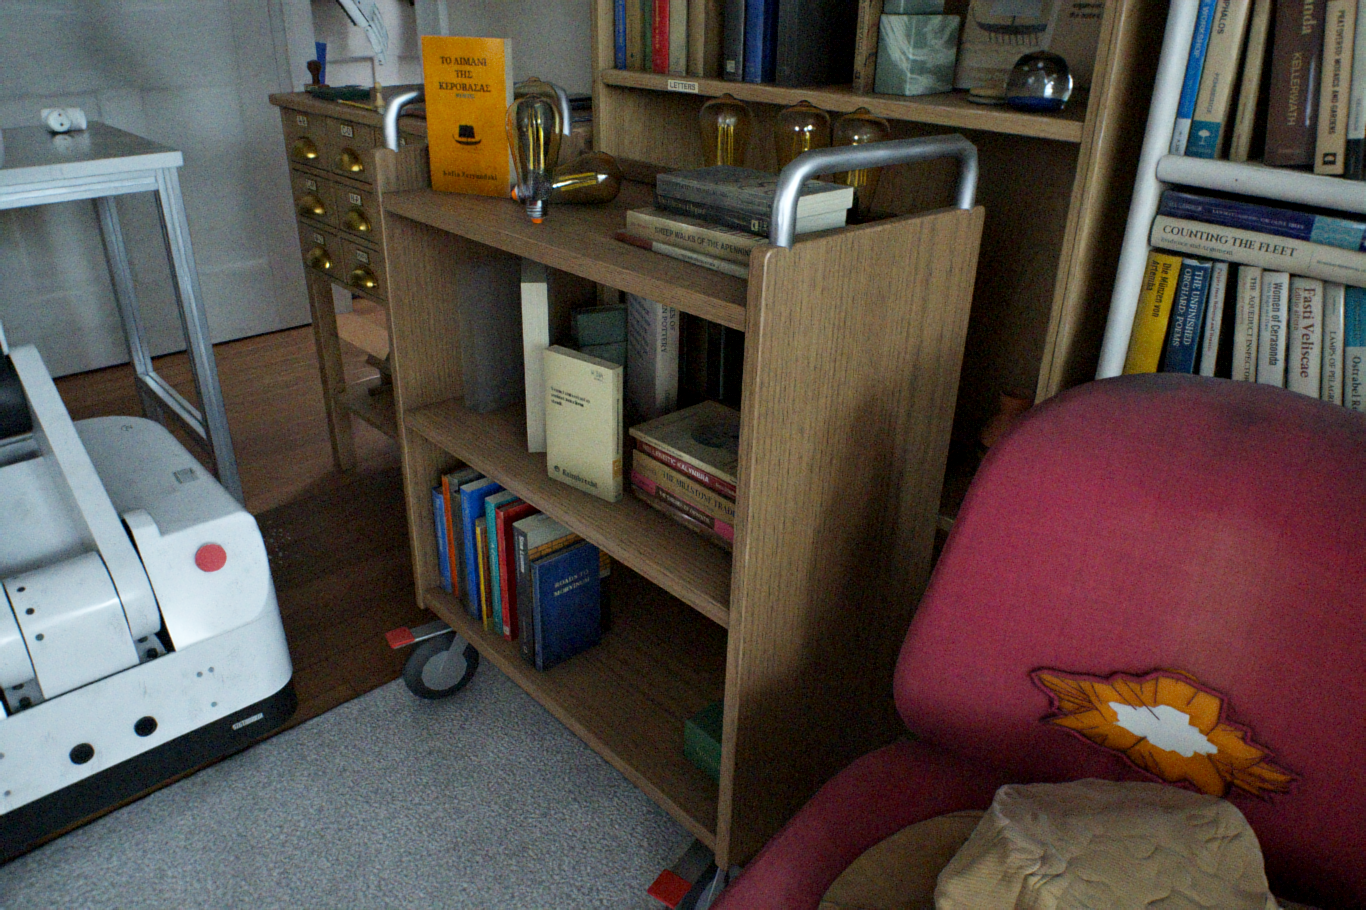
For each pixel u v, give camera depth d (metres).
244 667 1.362
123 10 2.596
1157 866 0.596
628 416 1.379
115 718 1.254
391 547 1.989
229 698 1.360
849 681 1.125
